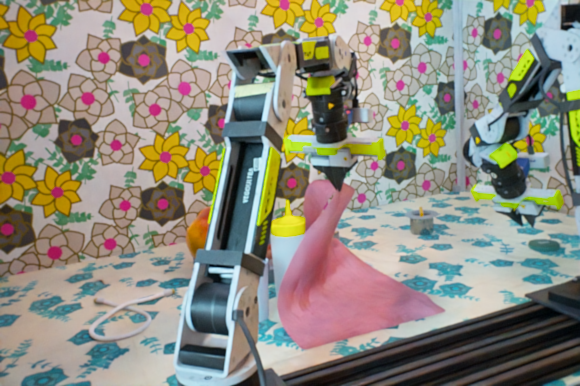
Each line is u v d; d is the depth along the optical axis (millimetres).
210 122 1493
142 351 914
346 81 964
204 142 1495
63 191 1376
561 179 1478
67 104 1349
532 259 1178
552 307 874
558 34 871
